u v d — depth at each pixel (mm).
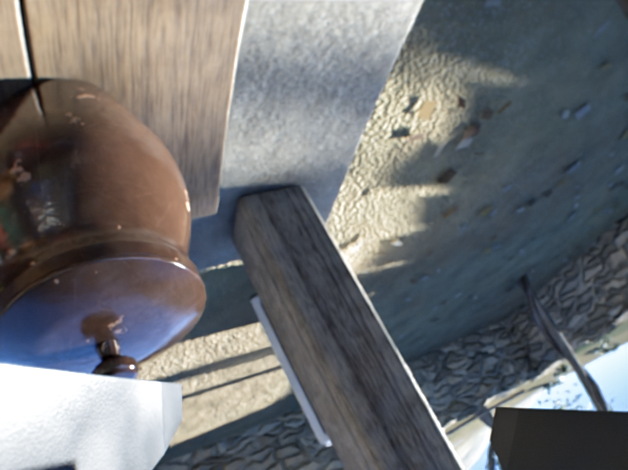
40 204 191
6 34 197
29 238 191
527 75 1752
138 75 281
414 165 2025
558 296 6142
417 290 3683
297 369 708
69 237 196
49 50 224
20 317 188
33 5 192
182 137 356
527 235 3807
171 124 337
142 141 235
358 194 2027
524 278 5049
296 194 734
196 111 339
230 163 628
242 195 706
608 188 3722
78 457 71
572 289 5900
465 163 2221
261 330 2850
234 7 271
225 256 834
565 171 2871
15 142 190
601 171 3248
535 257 4620
